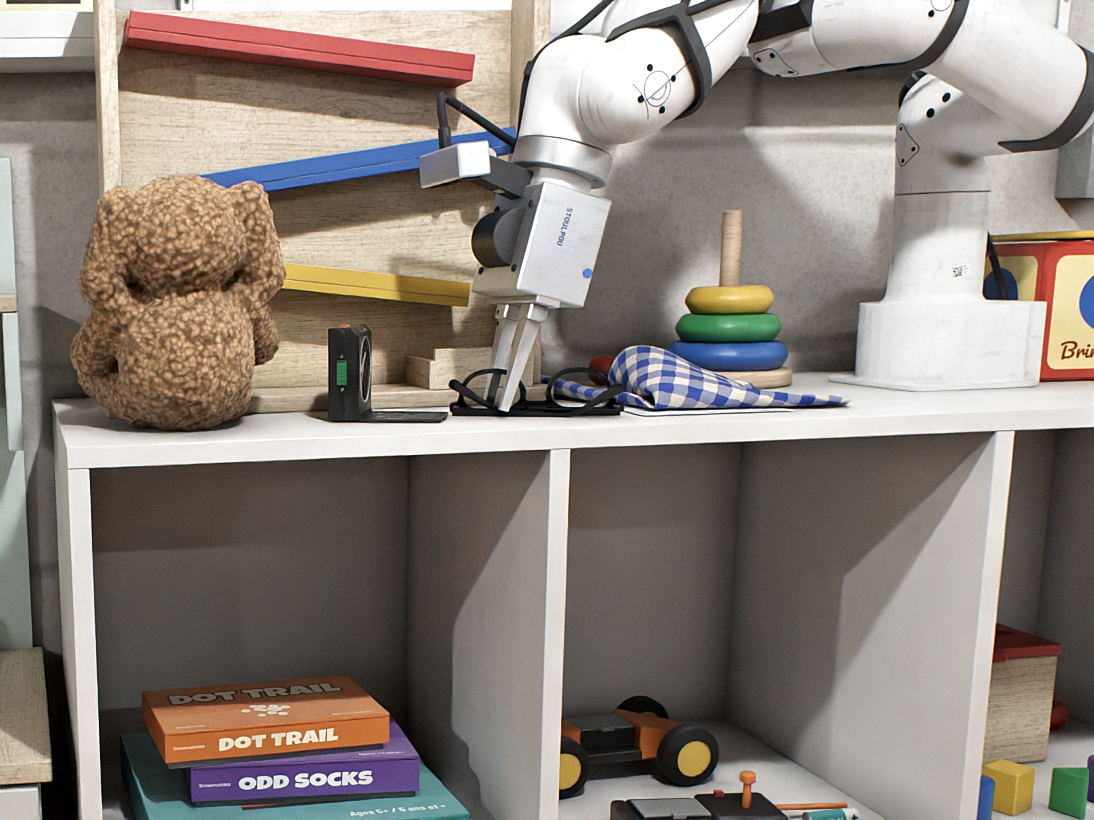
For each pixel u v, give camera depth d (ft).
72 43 4.026
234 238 3.383
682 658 4.984
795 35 3.745
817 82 4.654
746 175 4.688
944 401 3.815
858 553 4.197
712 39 3.406
